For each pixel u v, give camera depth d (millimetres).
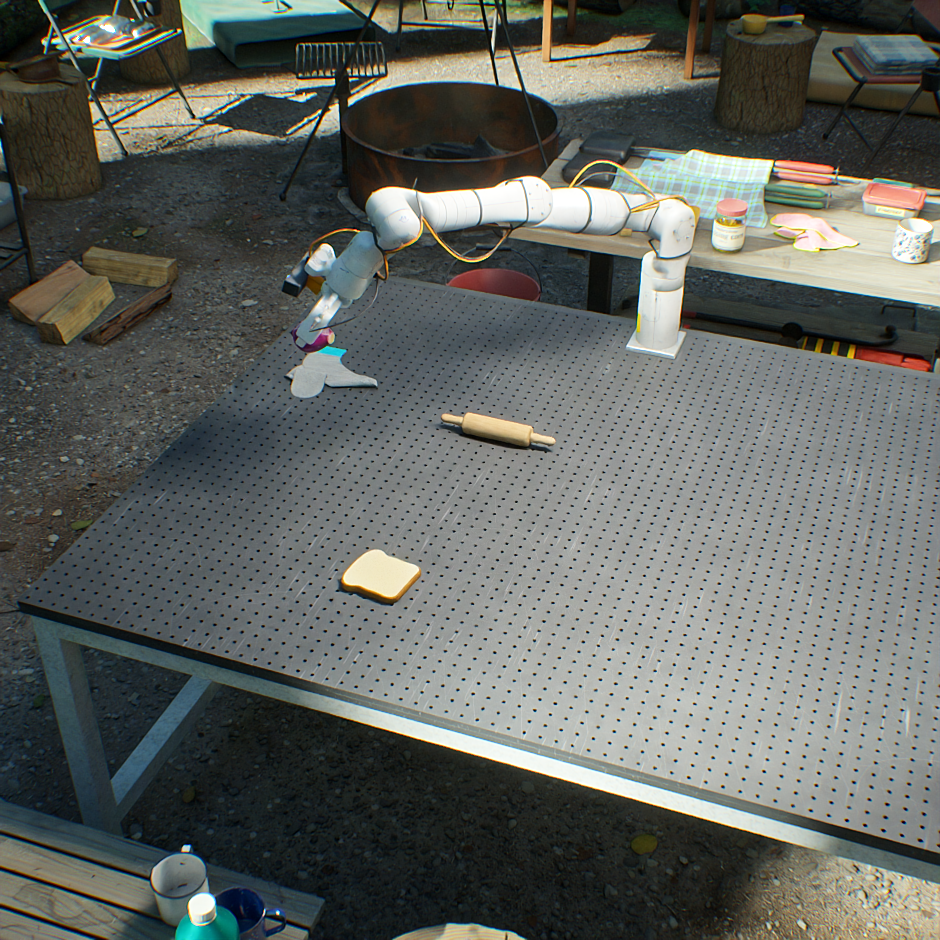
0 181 5314
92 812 2566
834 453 2638
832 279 3350
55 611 2233
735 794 1927
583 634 2200
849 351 3781
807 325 3996
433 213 2342
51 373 4349
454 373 2867
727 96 6100
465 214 2388
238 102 6369
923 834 1872
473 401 2777
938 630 2217
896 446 2658
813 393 2816
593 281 3915
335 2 7256
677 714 2055
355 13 7537
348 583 2279
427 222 2333
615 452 2630
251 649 2163
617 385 2834
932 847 1853
